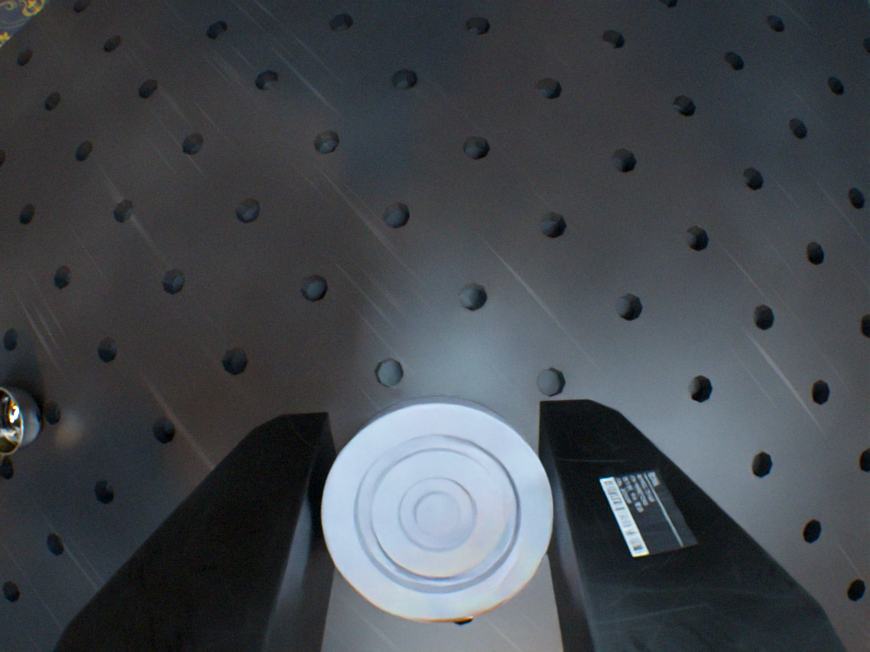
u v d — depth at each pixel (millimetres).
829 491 249
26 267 270
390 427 101
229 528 89
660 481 92
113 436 259
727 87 274
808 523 259
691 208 267
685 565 75
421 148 272
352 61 278
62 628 247
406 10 282
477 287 271
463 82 276
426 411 101
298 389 260
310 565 94
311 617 90
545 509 100
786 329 259
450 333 262
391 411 102
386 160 272
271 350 262
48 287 268
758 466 263
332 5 283
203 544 86
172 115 278
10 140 280
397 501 102
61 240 271
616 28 279
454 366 260
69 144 278
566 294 263
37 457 258
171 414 260
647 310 261
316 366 261
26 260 270
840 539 246
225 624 71
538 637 245
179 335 264
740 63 279
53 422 264
